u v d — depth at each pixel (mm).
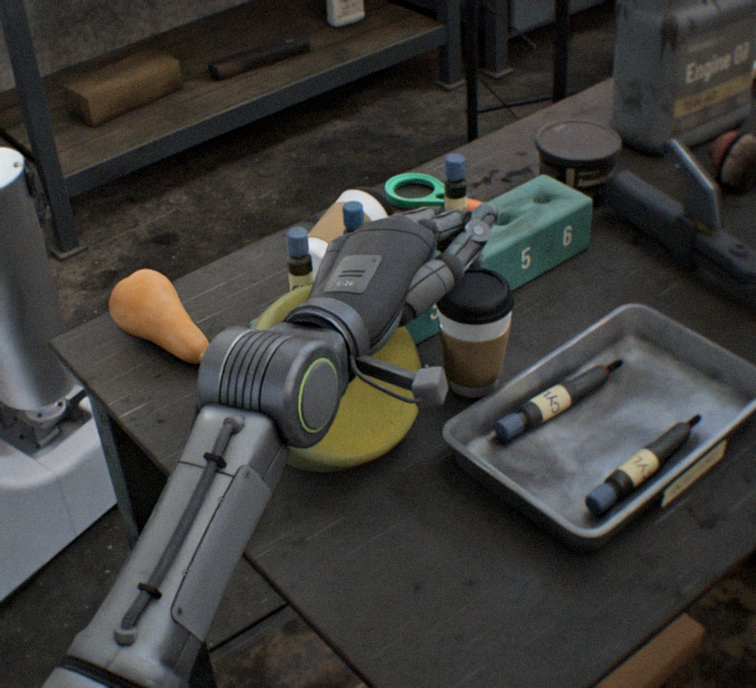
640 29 1193
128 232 2890
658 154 1263
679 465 834
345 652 780
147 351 1083
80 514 2011
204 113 2923
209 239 2819
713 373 948
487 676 748
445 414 965
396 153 3064
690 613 1477
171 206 2970
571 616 779
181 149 2894
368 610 807
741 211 1162
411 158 3033
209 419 697
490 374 954
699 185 1034
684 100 1222
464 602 802
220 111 2922
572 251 1120
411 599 811
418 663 764
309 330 760
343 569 841
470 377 954
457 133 3119
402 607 806
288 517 891
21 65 2508
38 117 2598
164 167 3146
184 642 643
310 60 3119
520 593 802
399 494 897
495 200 1115
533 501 825
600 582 799
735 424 862
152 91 2996
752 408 872
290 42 3138
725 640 1431
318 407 711
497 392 927
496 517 864
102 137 2882
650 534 829
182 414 1004
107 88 2911
